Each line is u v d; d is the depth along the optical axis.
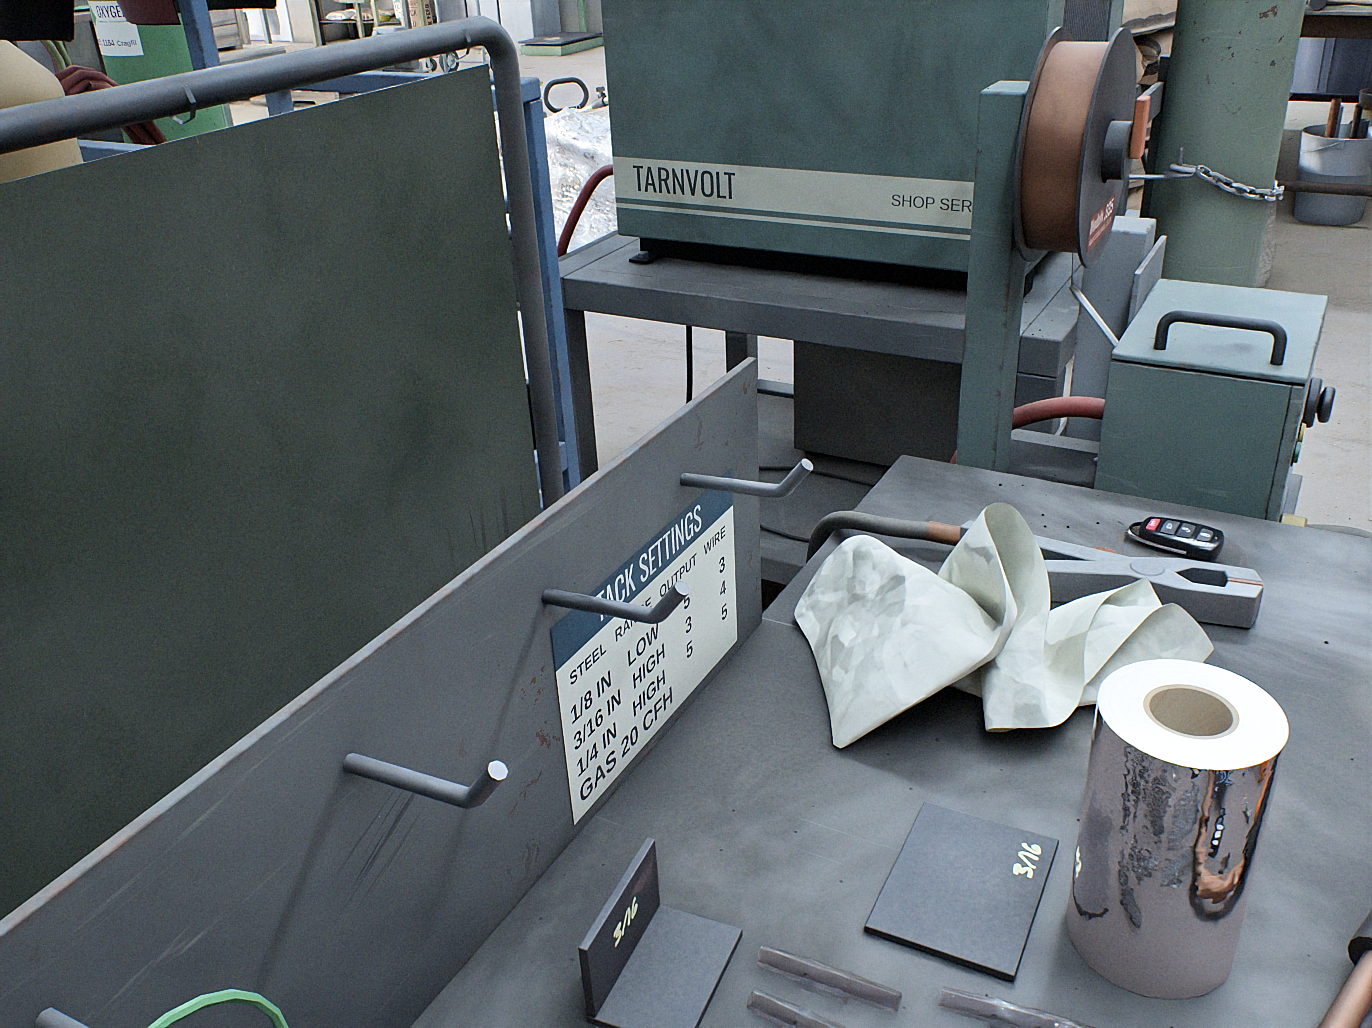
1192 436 1.007
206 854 0.432
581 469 2.337
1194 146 1.840
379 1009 0.542
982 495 1.009
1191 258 1.910
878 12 1.792
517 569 0.571
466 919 0.591
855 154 1.905
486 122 0.971
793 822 0.676
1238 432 0.987
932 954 0.590
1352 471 2.854
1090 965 0.579
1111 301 1.294
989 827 0.659
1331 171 4.567
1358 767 0.694
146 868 0.409
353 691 0.485
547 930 0.615
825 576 0.838
